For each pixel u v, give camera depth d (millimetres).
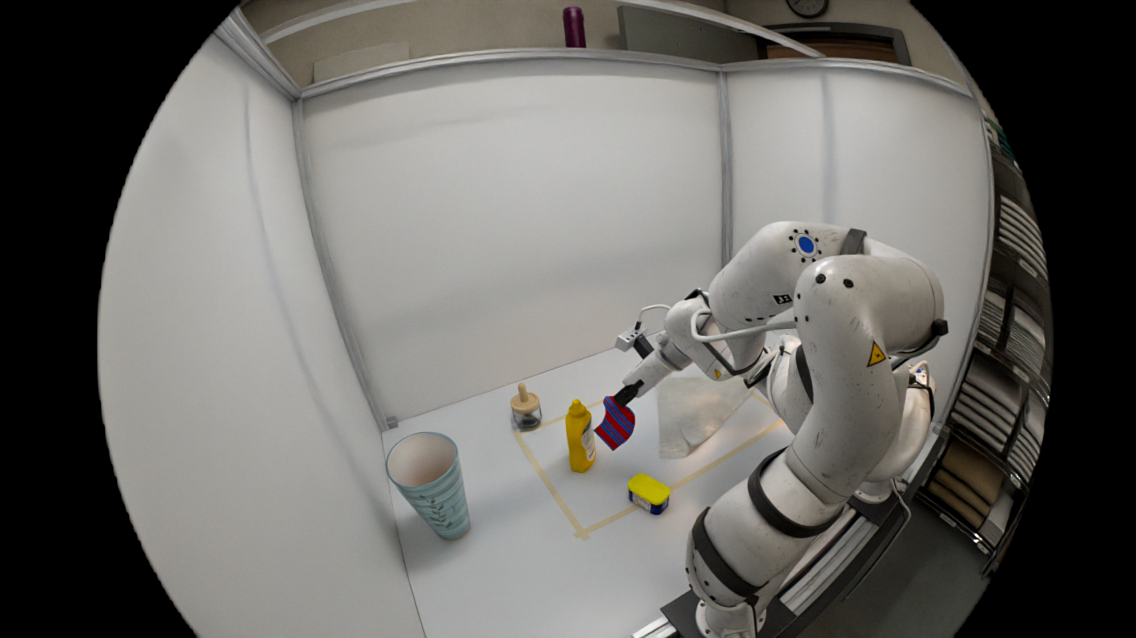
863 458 250
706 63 1150
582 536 792
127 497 66
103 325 74
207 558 143
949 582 830
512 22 1291
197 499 165
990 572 614
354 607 364
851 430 242
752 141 1247
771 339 1428
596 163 1173
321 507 424
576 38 1232
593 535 793
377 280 1012
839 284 230
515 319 1262
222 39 178
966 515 931
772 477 315
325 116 763
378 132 853
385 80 797
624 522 815
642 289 1449
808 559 605
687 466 939
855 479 267
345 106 778
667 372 719
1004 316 929
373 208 931
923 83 555
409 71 809
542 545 779
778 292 355
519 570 725
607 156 1179
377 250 981
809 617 527
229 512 205
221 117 277
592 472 960
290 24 323
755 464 906
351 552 458
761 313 405
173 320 191
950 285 742
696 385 1230
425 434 797
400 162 916
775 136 1149
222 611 123
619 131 1160
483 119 967
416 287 1074
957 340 754
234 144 338
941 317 241
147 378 139
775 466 331
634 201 1289
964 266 678
